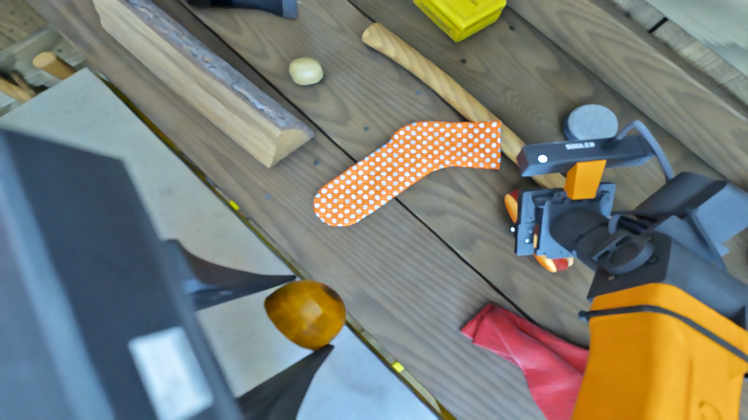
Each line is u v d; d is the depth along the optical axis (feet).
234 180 1.637
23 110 1.647
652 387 0.520
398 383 1.464
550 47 1.787
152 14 1.490
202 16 1.784
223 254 1.545
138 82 1.715
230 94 1.452
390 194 1.622
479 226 1.618
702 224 0.804
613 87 1.735
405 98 1.724
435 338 1.527
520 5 1.760
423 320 1.540
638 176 1.673
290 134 1.496
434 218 1.621
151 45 1.572
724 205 0.784
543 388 1.467
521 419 1.476
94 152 0.233
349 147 1.674
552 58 1.776
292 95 1.717
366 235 1.602
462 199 1.639
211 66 1.442
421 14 1.808
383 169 1.644
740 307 0.655
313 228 1.603
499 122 1.569
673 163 1.688
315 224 1.607
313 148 1.671
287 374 0.602
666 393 0.507
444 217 1.622
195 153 1.656
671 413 0.488
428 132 1.681
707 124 1.538
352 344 1.488
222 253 1.546
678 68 1.451
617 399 0.550
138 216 0.234
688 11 1.302
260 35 1.771
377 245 1.594
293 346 1.482
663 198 0.897
